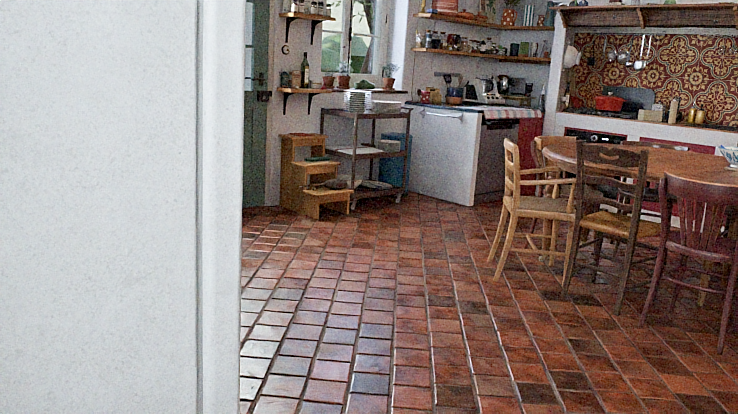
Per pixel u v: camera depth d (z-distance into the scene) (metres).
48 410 0.633
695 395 2.425
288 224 4.580
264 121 4.921
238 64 0.703
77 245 0.620
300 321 2.895
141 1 0.615
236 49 0.697
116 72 0.612
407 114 5.282
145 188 0.658
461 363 2.577
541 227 4.965
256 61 4.760
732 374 2.611
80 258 0.625
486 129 5.559
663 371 2.603
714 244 2.881
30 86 0.562
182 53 0.655
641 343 2.876
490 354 2.674
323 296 3.218
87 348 0.649
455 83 6.551
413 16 5.870
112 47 0.605
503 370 2.534
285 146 4.995
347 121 5.507
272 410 2.143
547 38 6.536
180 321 0.719
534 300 3.358
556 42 5.913
